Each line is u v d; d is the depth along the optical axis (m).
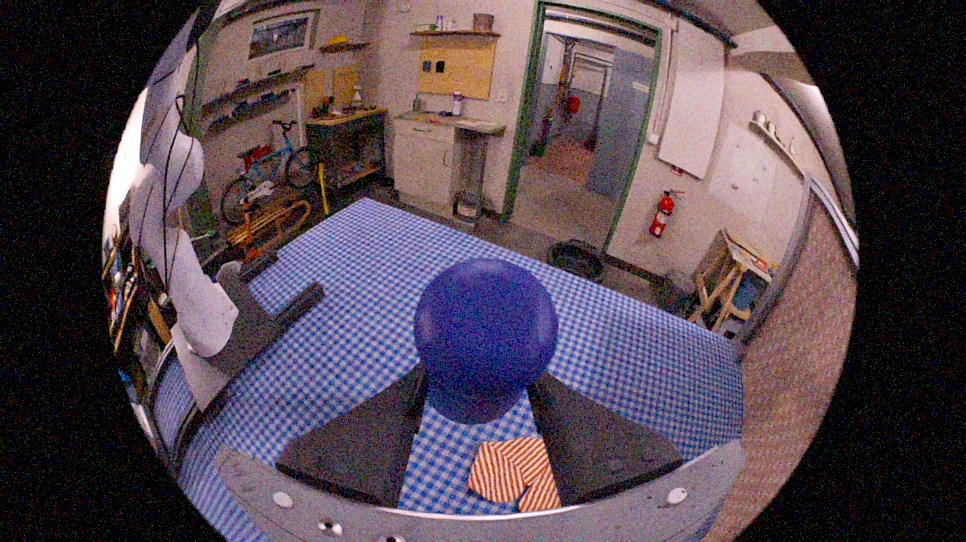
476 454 0.362
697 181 1.593
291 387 0.388
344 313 0.543
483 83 1.974
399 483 0.061
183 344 0.310
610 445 0.061
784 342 0.301
